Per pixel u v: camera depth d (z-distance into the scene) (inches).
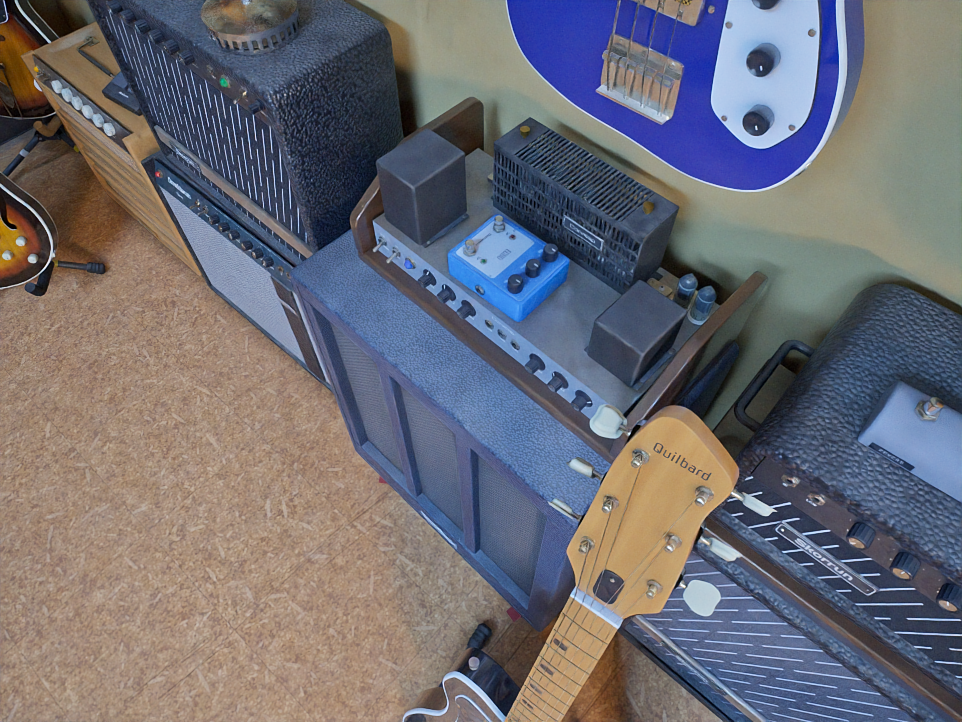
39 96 72.90
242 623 53.57
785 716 38.40
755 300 31.03
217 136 45.00
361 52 37.29
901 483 22.12
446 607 54.08
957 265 27.02
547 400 32.27
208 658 52.20
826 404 23.77
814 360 25.74
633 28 22.62
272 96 34.81
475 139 38.52
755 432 24.70
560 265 31.87
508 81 37.53
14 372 66.57
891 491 21.98
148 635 53.15
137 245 75.52
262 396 64.81
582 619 21.31
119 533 57.64
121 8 42.10
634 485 17.74
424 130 33.41
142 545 57.06
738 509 27.84
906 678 26.18
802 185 29.39
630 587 19.49
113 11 41.86
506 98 38.53
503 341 33.25
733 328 31.26
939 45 22.60
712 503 16.63
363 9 42.10
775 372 33.69
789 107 21.29
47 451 61.88
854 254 29.85
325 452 61.55
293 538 57.25
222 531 57.64
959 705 25.60
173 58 41.65
